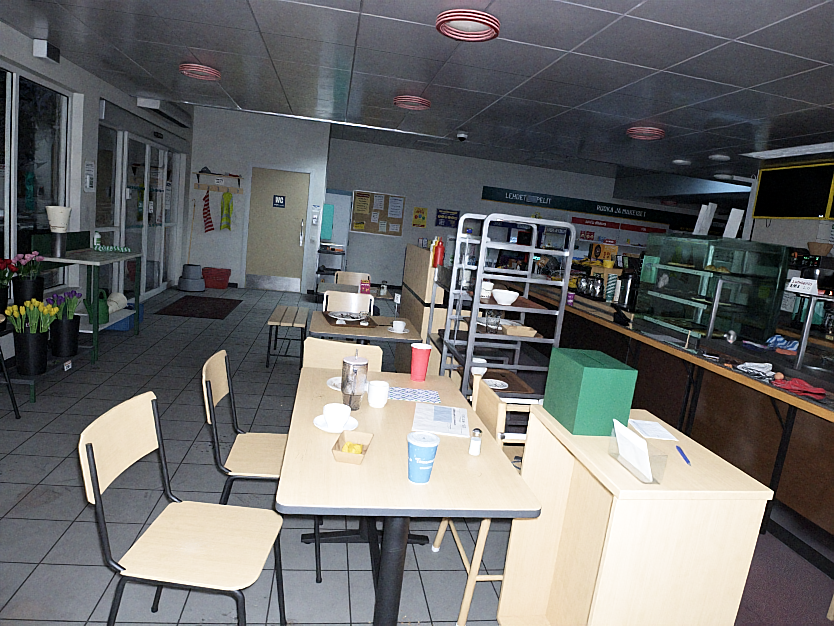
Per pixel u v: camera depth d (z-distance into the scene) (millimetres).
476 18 2560
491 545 2475
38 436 2977
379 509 1320
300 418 1826
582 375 1492
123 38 3667
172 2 2886
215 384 2129
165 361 4647
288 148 8910
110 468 1457
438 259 3774
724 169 6226
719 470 1374
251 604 1919
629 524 1228
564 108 4327
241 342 5595
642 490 1214
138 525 2296
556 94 3934
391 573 1585
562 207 11684
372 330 3400
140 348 4941
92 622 1730
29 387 3670
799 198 5293
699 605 1310
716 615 1326
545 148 6392
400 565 1590
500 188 11388
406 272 4764
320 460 1533
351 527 2493
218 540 1559
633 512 1224
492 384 2735
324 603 1973
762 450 2905
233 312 7073
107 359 4502
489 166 11284
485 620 1979
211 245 8985
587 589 1637
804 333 2739
